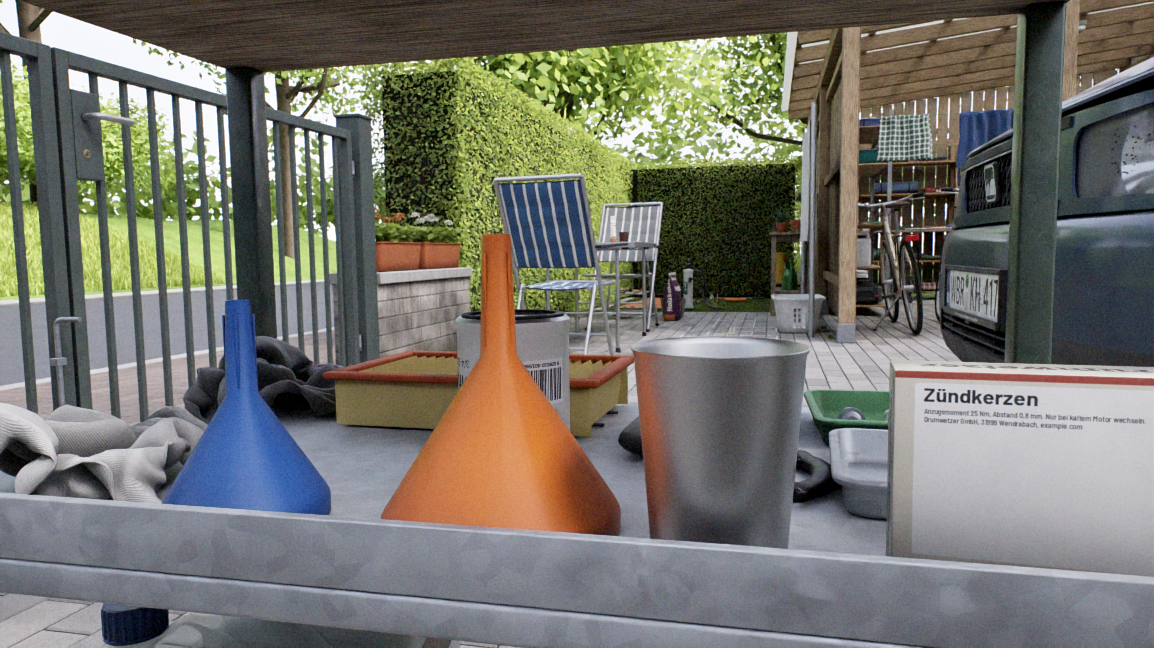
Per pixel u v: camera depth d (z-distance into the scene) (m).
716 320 7.328
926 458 0.301
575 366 0.714
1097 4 6.649
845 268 5.404
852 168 5.336
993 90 9.824
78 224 2.203
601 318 7.714
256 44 0.712
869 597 0.287
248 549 0.348
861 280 8.332
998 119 5.125
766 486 0.315
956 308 2.052
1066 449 0.287
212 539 0.352
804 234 6.523
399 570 0.331
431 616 0.329
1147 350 1.203
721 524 0.315
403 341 4.112
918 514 0.304
